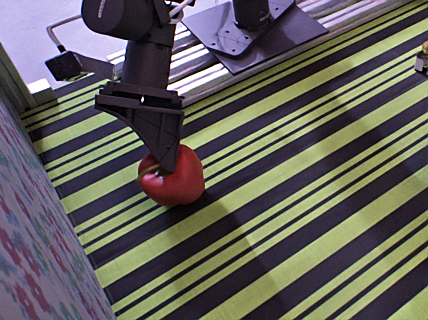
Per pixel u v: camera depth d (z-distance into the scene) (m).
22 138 0.643
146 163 0.648
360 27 0.970
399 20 0.987
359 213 0.670
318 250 0.631
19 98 0.790
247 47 0.851
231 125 0.783
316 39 0.921
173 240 0.640
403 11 1.009
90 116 0.796
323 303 0.583
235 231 0.650
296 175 0.715
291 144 0.756
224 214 0.668
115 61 0.845
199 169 0.660
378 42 0.936
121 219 0.662
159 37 0.629
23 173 0.471
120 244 0.636
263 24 0.880
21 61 2.123
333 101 0.823
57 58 0.559
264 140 0.762
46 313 0.262
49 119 0.791
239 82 0.855
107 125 0.782
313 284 0.599
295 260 0.621
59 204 0.643
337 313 0.575
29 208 0.394
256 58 0.843
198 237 0.643
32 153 0.664
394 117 0.798
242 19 0.870
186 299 0.585
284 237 0.644
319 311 0.576
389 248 0.633
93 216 0.665
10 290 0.221
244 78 0.858
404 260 0.622
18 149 0.536
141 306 0.579
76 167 0.723
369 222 0.660
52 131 0.773
